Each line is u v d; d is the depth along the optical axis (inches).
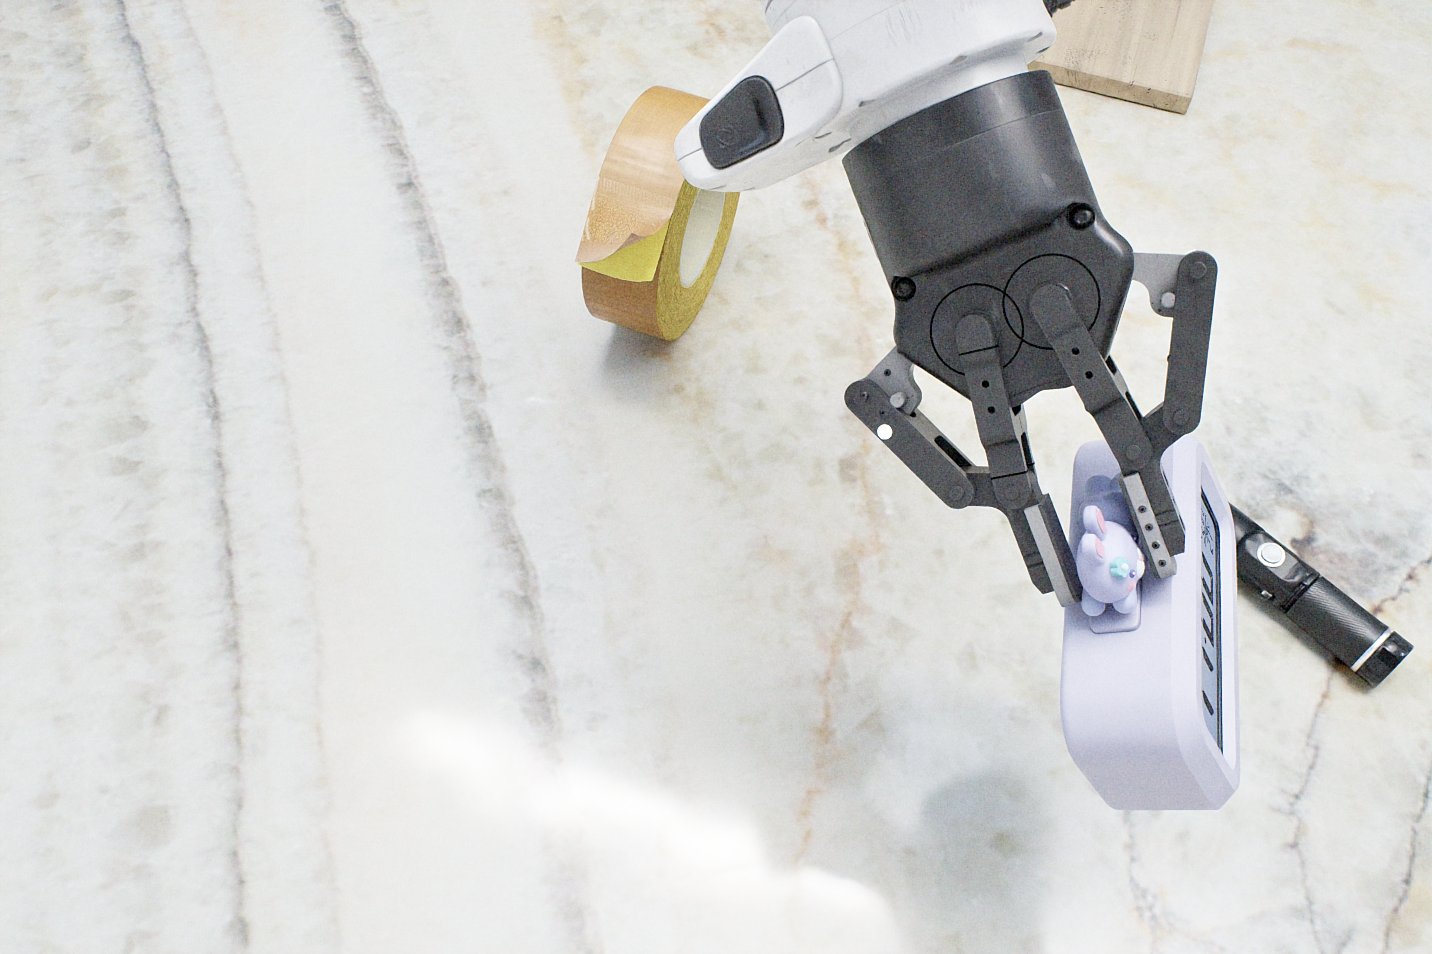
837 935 23.22
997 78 16.63
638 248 26.98
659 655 26.23
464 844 23.96
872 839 24.22
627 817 24.33
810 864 23.93
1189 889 23.86
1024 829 24.41
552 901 23.42
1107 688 17.50
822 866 23.91
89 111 34.82
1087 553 16.98
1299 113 36.13
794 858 23.98
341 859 23.74
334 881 23.51
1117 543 17.37
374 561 27.28
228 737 25.00
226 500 28.02
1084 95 36.31
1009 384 17.67
